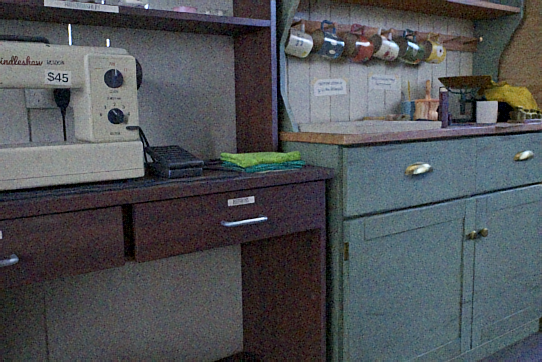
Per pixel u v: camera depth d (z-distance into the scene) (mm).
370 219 1402
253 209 1174
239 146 1611
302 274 1402
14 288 1297
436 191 1566
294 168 1273
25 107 1267
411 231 1517
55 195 940
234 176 1145
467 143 1633
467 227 1667
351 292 1387
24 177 976
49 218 920
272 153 1333
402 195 1477
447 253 1630
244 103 1565
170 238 1061
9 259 861
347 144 1308
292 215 1241
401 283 1514
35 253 913
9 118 1253
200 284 1606
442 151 1564
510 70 2194
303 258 1392
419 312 1577
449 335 1679
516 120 1859
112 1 1367
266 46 1445
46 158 995
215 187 1097
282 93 1545
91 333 1422
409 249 1520
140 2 1251
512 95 1912
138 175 1106
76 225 949
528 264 1928
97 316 1427
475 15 2109
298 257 1410
